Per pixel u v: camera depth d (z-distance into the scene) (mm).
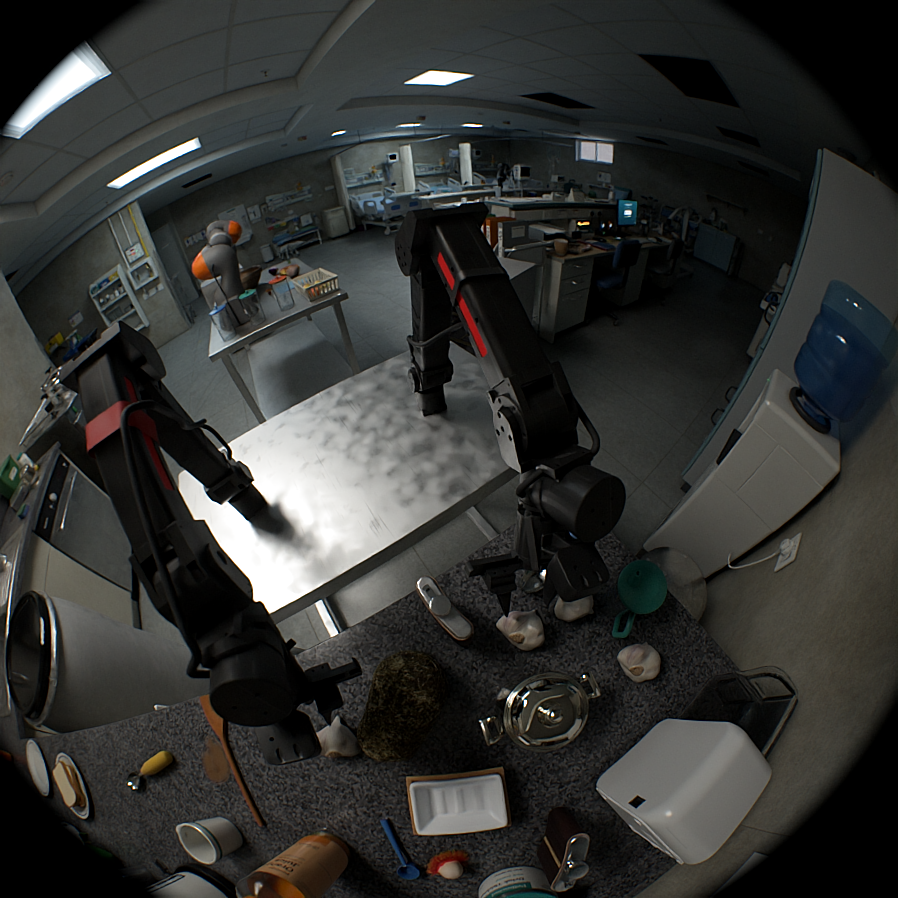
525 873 124
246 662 157
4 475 609
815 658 167
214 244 1184
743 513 712
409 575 1349
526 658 373
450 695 350
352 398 733
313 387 1924
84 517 1031
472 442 608
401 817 221
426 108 2810
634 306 2886
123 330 189
